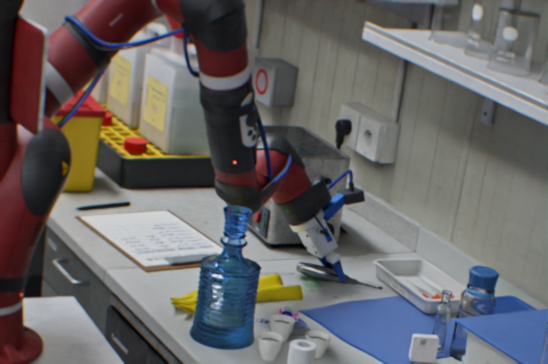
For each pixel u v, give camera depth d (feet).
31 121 6.995
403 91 10.421
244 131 8.286
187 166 10.858
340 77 11.162
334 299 9.213
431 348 8.432
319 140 10.252
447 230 10.075
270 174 8.730
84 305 9.742
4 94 7.120
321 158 9.789
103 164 10.939
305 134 10.451
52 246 10.205
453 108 9.904
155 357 8.589
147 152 10.878
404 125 10.442
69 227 9.732
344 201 9.323
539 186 9.162
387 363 8.361
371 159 10.525
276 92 11.693
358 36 10.892
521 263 9.381
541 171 9.134
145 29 11.592
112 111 11.735
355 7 10.898
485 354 7.838
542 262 9.193
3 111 7.153
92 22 7.958
